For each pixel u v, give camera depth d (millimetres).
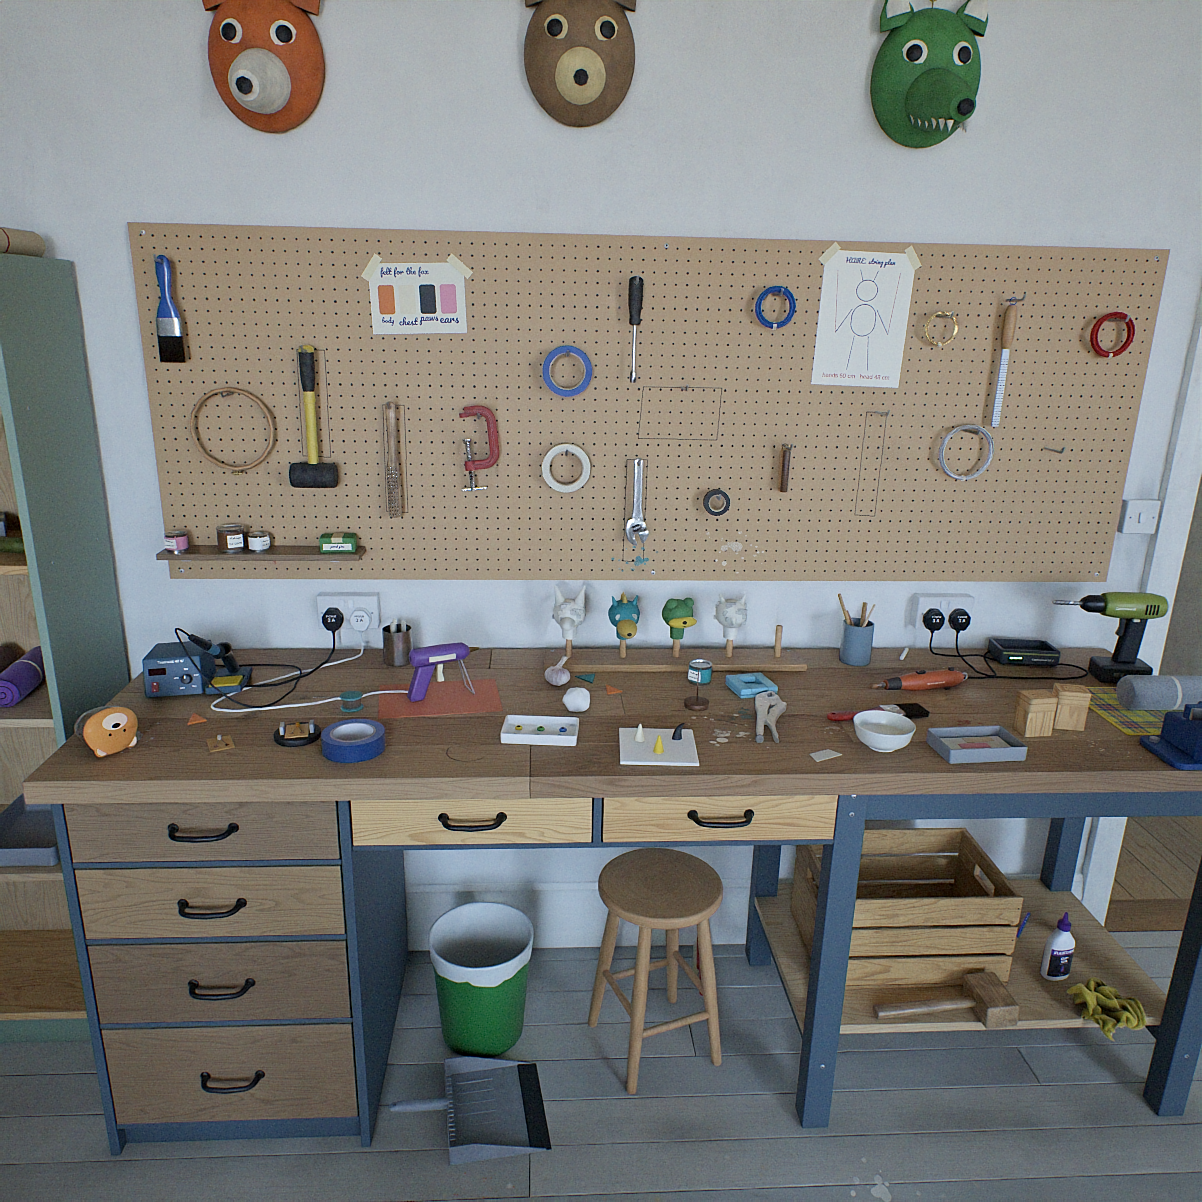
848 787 1755
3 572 1895
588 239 2071
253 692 2053
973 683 2189
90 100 1956
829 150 2068
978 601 2411
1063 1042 2324
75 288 2063
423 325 2105
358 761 1749
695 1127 2060
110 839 1742
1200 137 2105
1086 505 2325
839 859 1859
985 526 2326
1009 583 2401
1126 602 2153
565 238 2068
